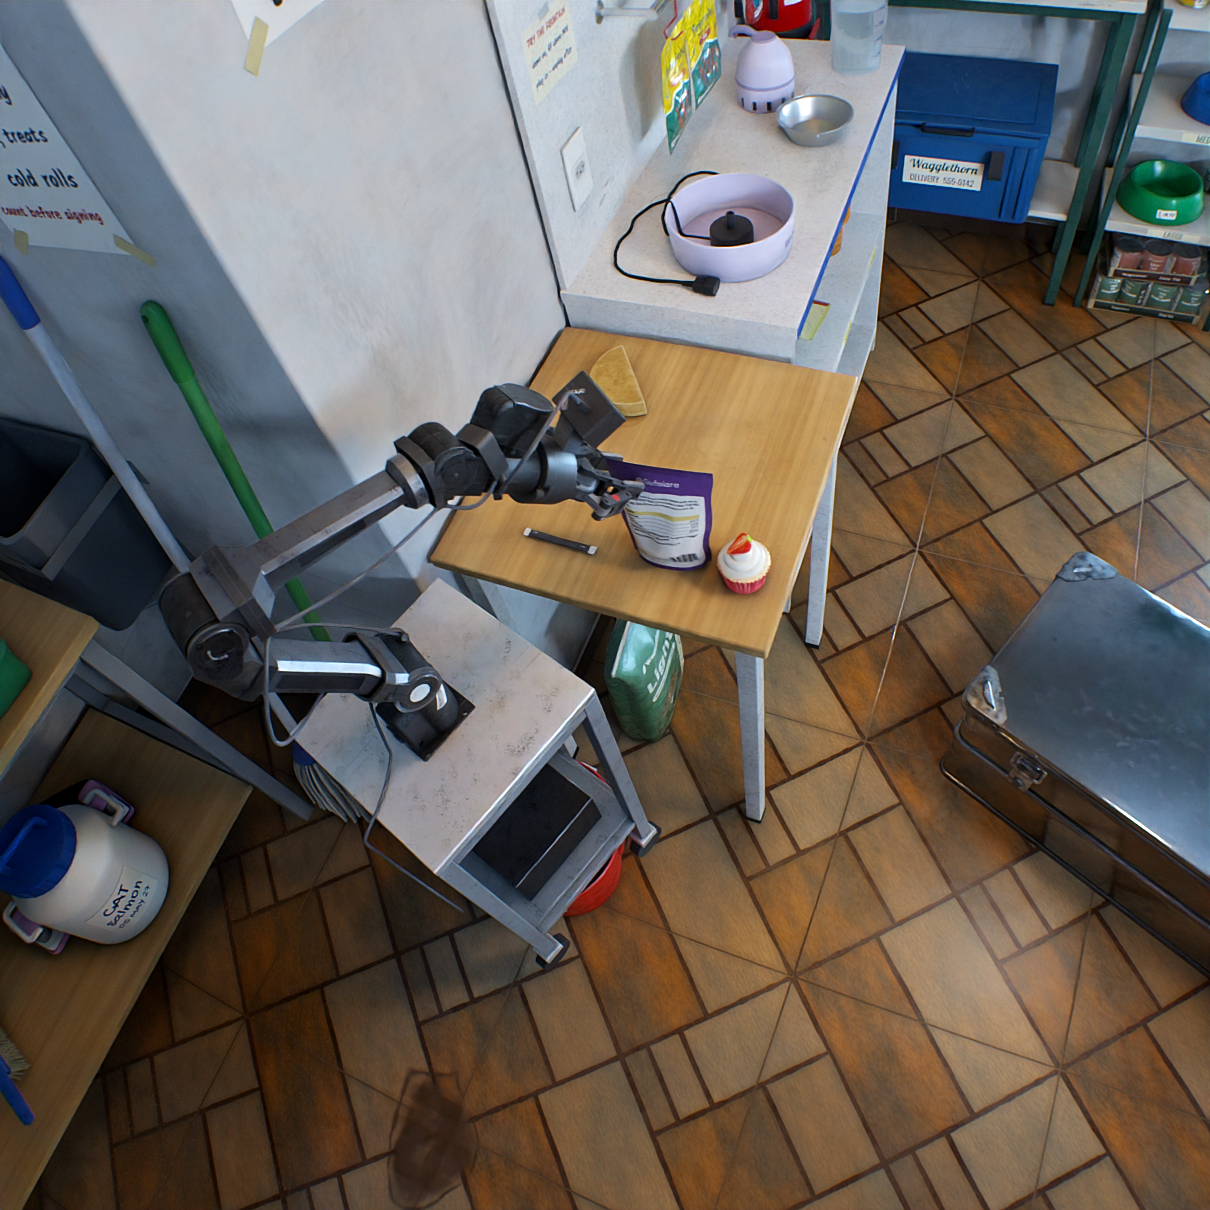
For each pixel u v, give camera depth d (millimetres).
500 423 850
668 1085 1533
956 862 1649
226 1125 1616
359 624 1547
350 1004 1710
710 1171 1444
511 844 1403
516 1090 1573
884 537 2067
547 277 1394
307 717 929
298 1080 1644
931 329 2396
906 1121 1428
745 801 1797
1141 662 1432
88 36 606
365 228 964
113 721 1900
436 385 1186
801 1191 1401
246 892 1878
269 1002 1738
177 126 701
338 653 928
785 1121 1466
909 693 1852
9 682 1162
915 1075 1465
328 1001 1720
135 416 1180
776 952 1626
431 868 1014
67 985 1585
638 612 1148
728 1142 1464
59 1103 1465
